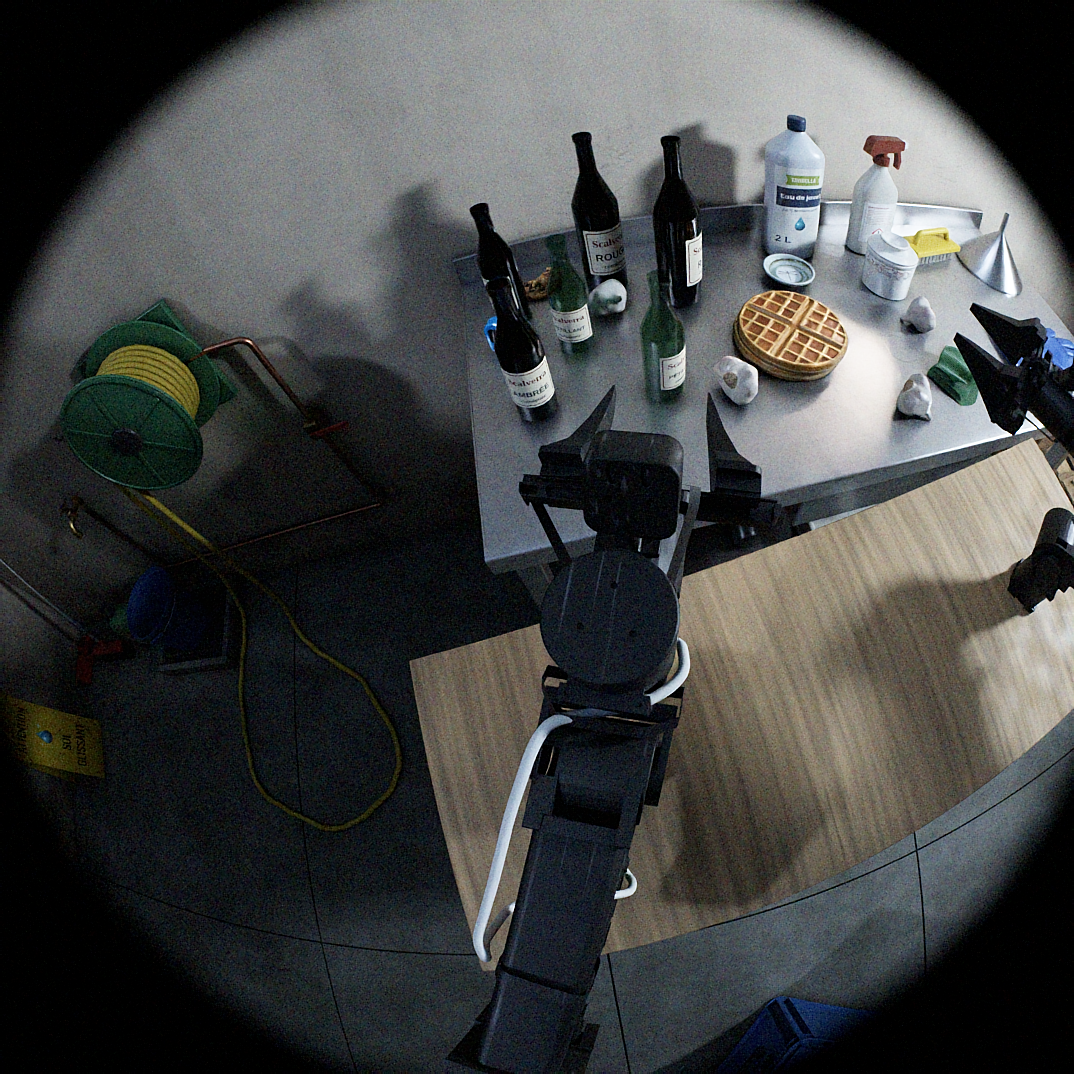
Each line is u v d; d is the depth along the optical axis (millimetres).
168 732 1574
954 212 777
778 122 667
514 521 668
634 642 221
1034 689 406
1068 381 270
